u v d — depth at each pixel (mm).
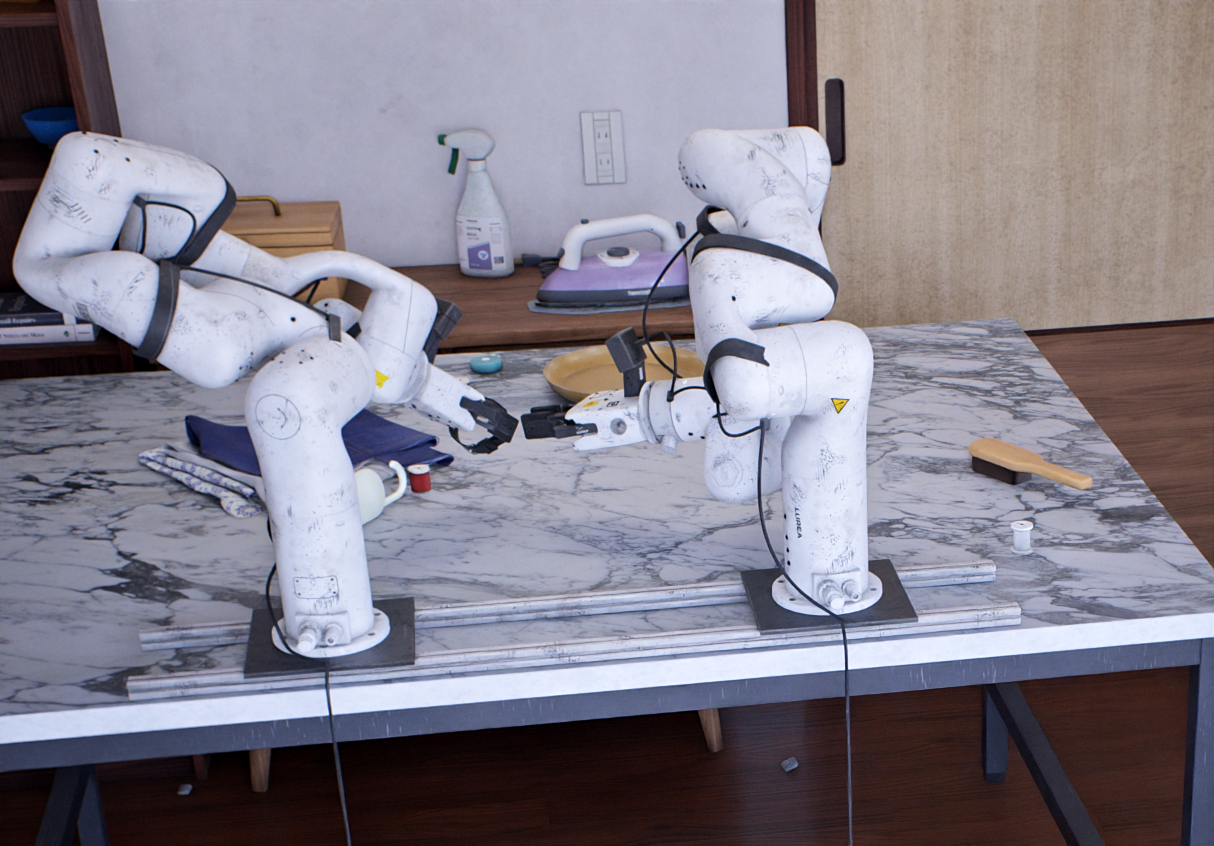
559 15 3935
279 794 4070
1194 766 2792
